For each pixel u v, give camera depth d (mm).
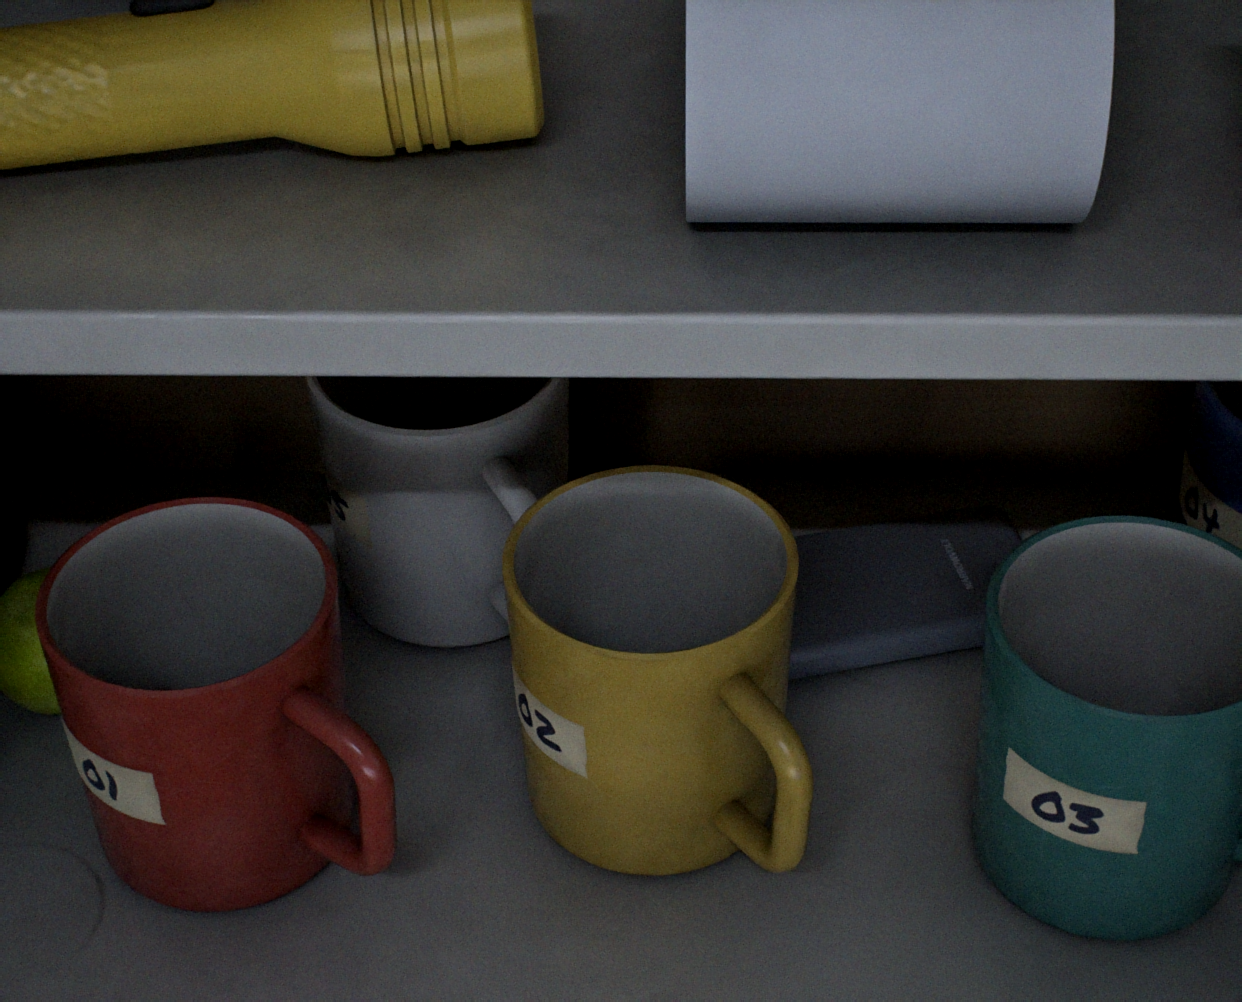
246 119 474
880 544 706
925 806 638
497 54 464
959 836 629
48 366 456
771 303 445
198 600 631
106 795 589
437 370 453
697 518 624
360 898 616
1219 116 498
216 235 469
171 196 481
